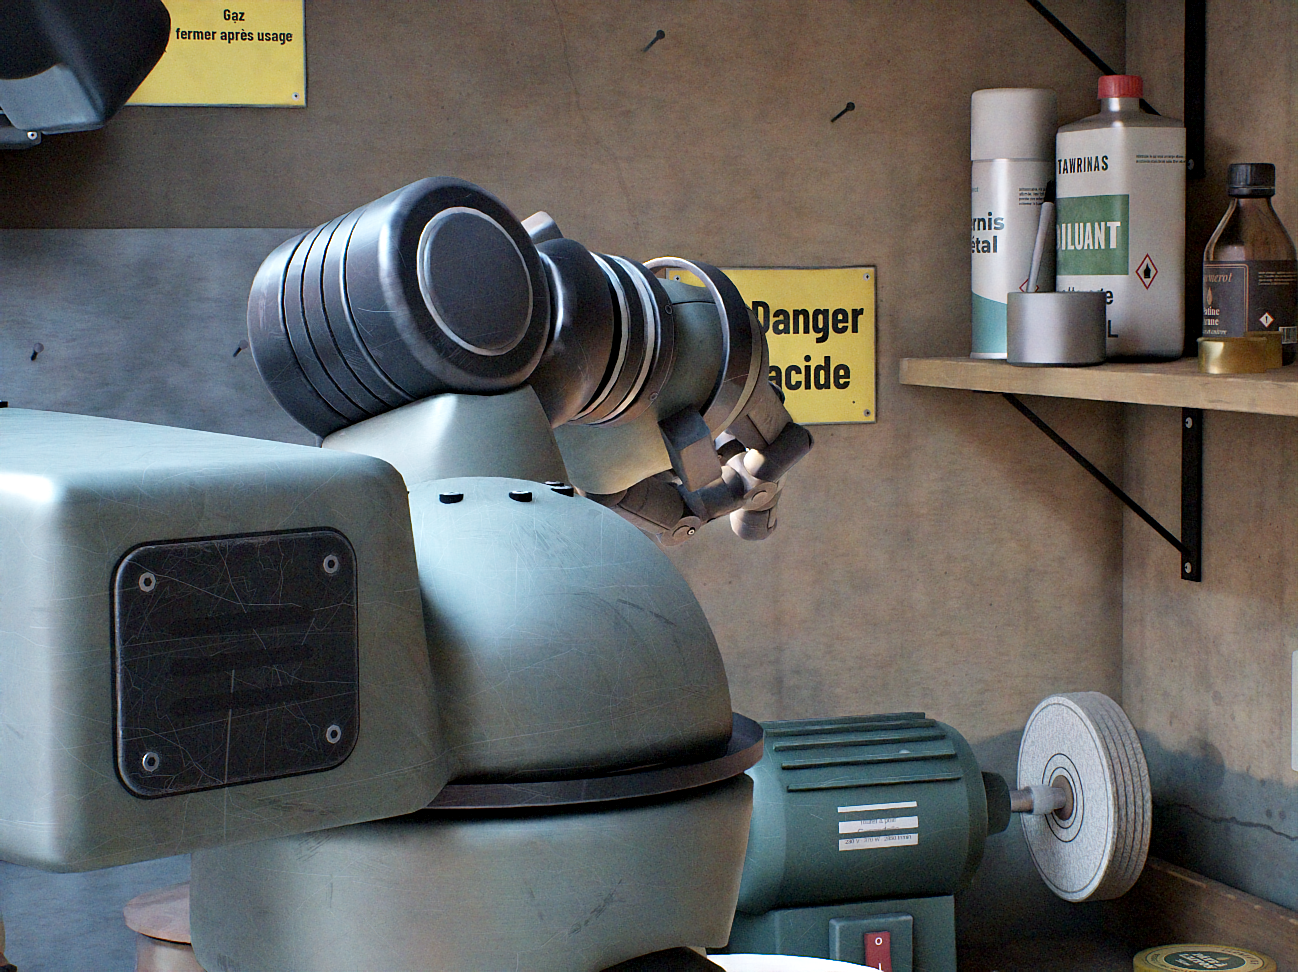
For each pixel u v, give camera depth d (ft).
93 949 6.432
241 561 1.859
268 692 1.879
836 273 6.930
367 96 6.514
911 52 6.965
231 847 2.136
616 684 2.121
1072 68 7.116
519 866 2.053
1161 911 6.969
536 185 6.665
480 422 2.823
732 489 3.446
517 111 6.637
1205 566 6.870
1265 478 6.598
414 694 1.977
